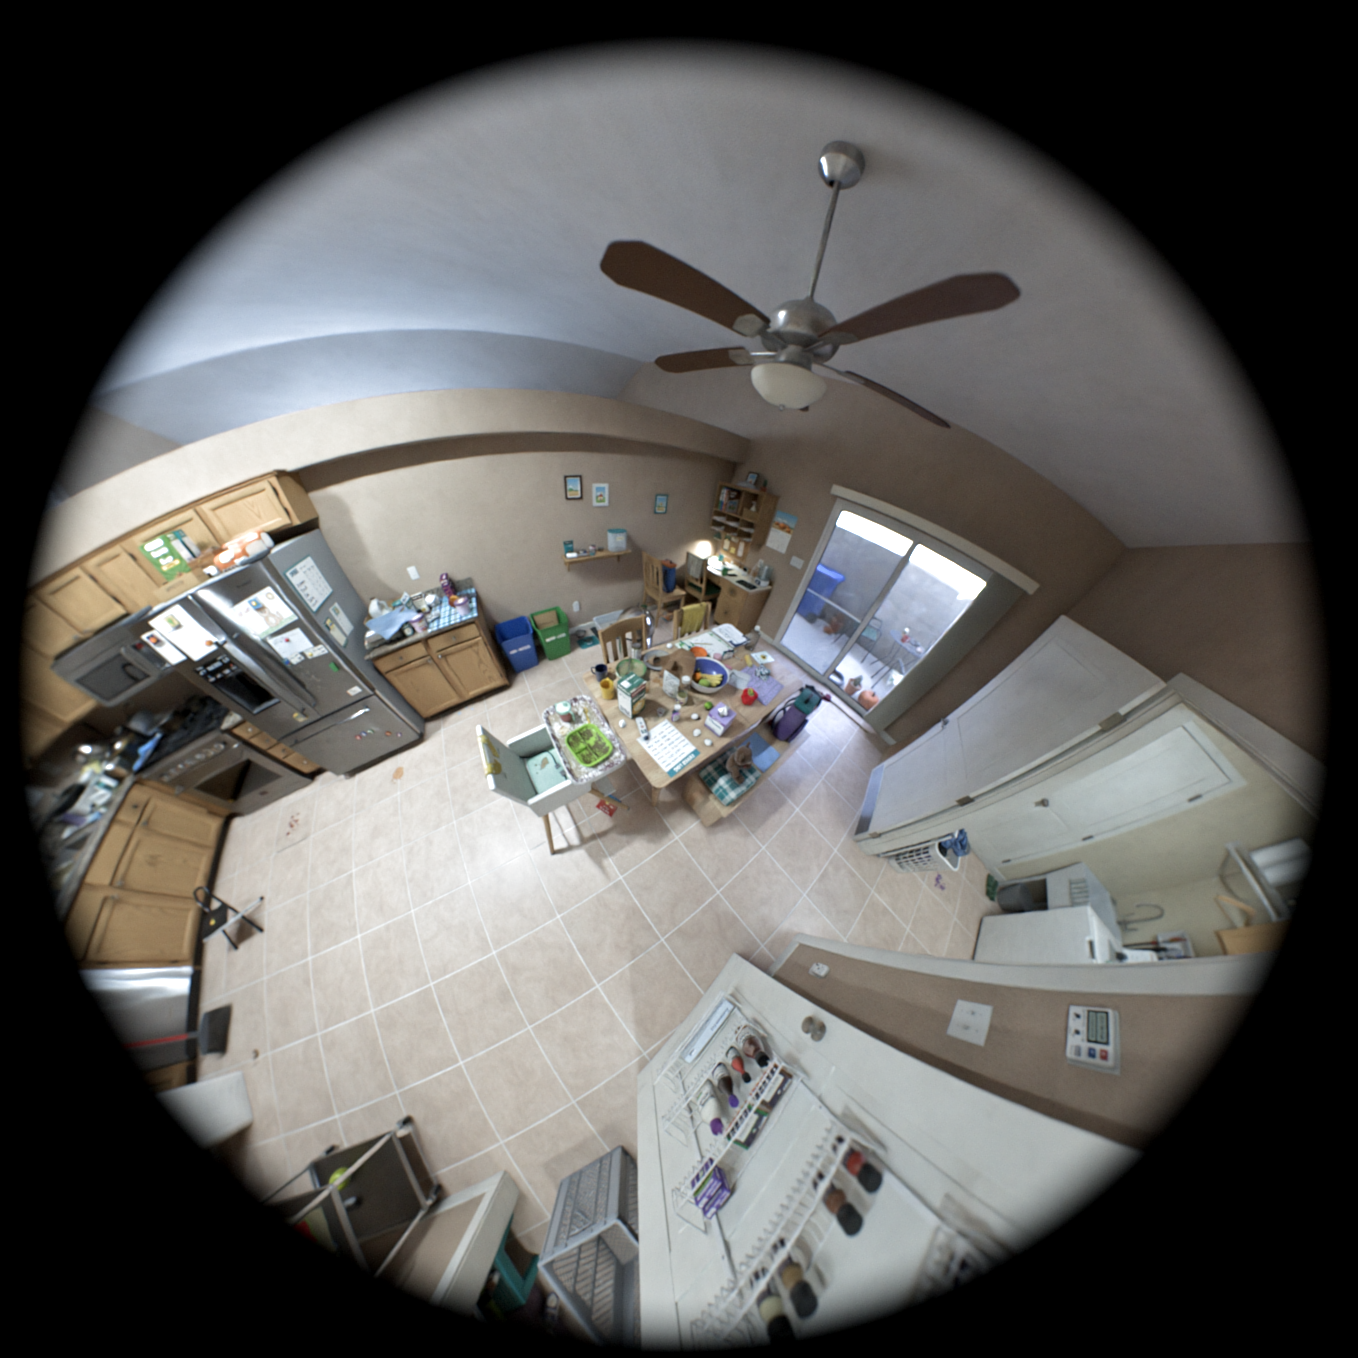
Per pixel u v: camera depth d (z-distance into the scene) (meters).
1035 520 0.775
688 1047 0.567
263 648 0.549
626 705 1.278
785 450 2.015
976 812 0.844
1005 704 0.904
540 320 1.212
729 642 1.949
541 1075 0.544
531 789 1.131
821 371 1.261
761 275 0.471
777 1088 0.277
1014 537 0.933
